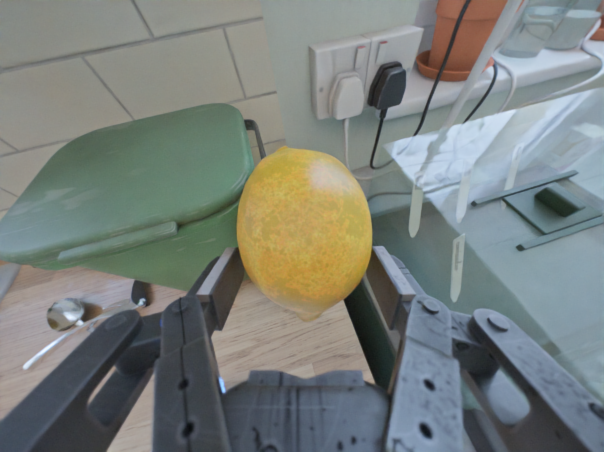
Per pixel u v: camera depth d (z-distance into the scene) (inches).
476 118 17.14
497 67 13.09
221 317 3.35
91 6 6.96
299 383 1.97
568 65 13.88
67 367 2.05
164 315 2.63
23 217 5.08
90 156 6.49
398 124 15.33
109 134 7.24
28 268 12.67
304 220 3.08
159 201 4.94
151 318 2.81
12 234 4.77
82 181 5.73
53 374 1.99
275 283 3.31
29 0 6.52
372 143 16.14
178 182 5.29
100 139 7.09
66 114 9.11
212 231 5.98
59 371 2.02
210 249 6.86
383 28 10.15
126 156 6.28
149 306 10.52
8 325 10.64
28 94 8.25
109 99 9.12
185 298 2.89
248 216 3.44
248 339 9.20
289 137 13.63
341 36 9.93
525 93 16.39
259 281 3.52
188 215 4.74
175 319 2.57
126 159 6.18
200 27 8.11
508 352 2.14
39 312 10.90
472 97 13.79
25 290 11.77
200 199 4.84
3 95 8.07
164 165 5.80
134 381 2.58
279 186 3.27
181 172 5.53
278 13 8.66
